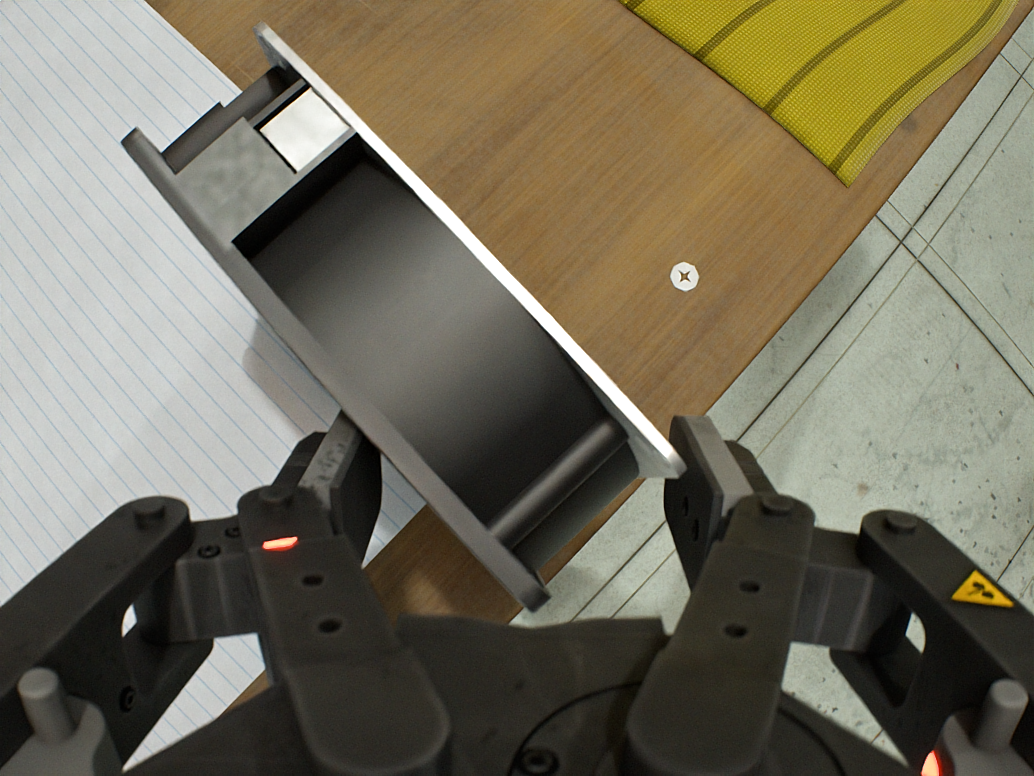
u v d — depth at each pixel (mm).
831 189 270
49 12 268
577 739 70
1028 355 1139
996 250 1157
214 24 269
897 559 98
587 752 69
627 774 60
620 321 261
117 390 252
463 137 267
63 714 71
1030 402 1130
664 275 264
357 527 134
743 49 274
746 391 1113
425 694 64
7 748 66
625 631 89
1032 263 1158
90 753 70
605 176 267
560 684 78
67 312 254
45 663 74
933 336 1135
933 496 1106
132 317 255
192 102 264
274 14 270
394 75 269
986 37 281
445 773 60
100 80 265
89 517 246
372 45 270
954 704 83
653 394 259
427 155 266
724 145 270
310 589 83
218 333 255
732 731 60
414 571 250
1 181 259
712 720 61
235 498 249
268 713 72
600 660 82
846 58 275
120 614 90
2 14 267
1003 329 1144
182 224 259
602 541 1082
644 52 273
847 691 1068
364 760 56
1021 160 1181
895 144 273
